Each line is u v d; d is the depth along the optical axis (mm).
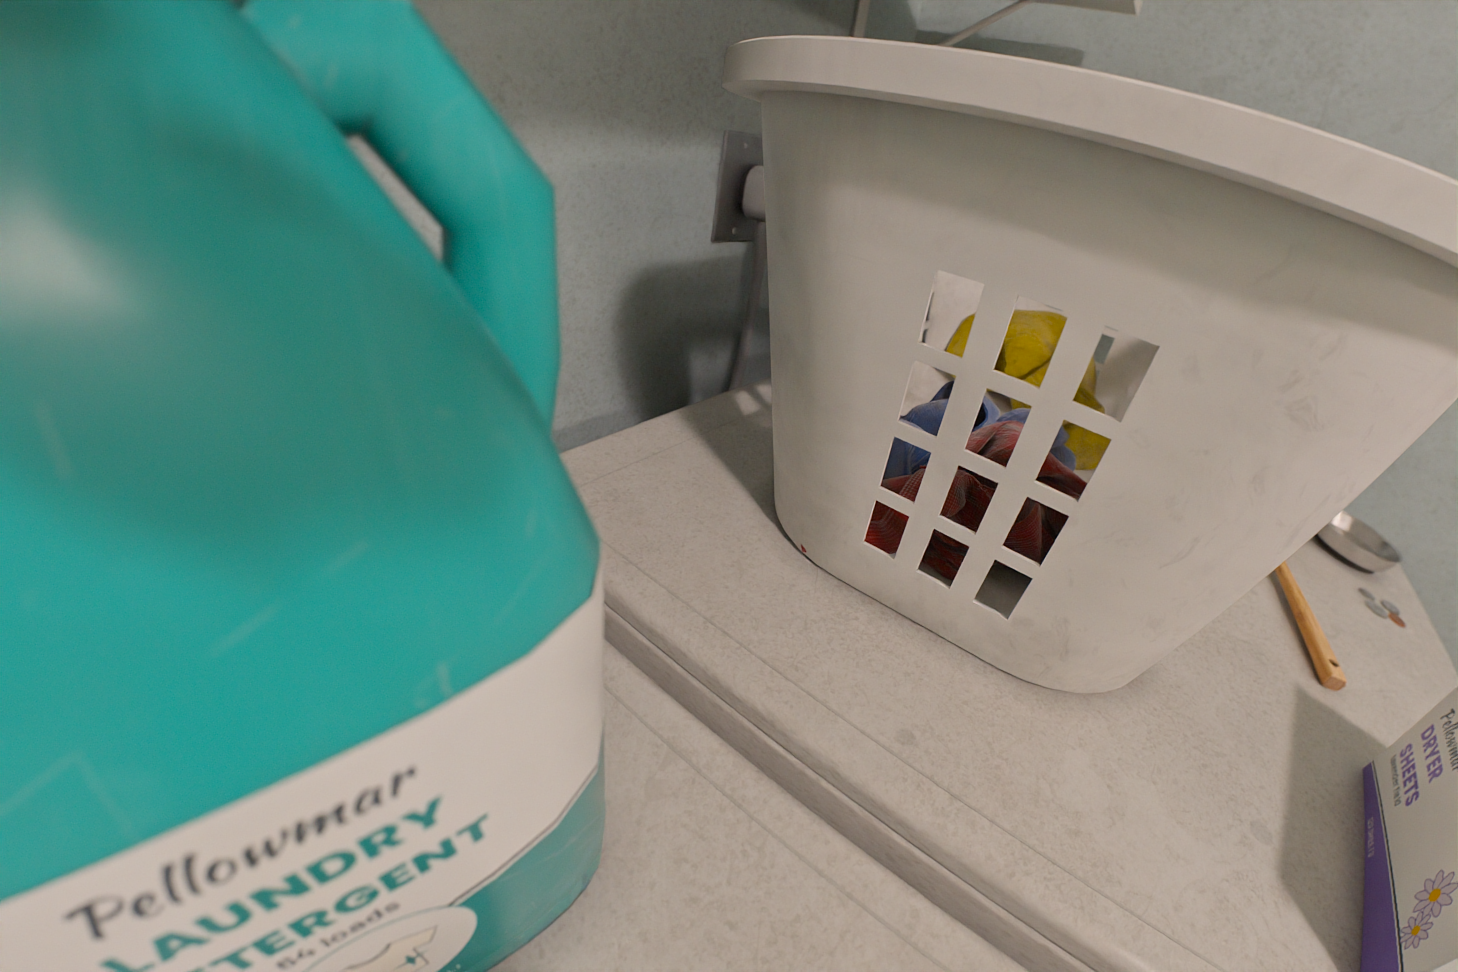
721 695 283
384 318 67
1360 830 215
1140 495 203
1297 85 439
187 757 58
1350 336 132
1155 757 255
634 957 167
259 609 61
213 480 54
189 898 64
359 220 63
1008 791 236
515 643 92
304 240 57
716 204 566
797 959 172
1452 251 95
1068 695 287
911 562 299
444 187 86
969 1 625
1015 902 200
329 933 91
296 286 56
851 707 268
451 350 76
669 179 506
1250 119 115
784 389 312
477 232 95
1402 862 175
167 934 64
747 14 470
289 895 78
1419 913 147
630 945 170
